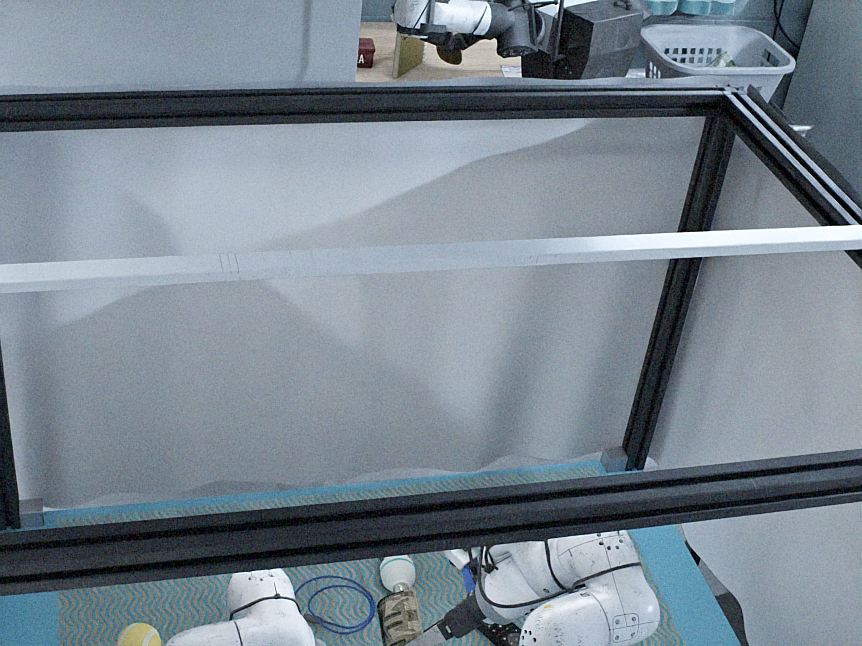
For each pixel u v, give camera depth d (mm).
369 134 1937
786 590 1999
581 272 2219
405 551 1152
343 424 2281
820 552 1910
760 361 2047
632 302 2287
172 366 2107
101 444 2181
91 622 2018
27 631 1989
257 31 1935
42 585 1068
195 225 1959
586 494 1203
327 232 2031
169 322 2052
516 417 2400
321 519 1136
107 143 1849
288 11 1927
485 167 2044
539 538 1186
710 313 2219
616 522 1200
